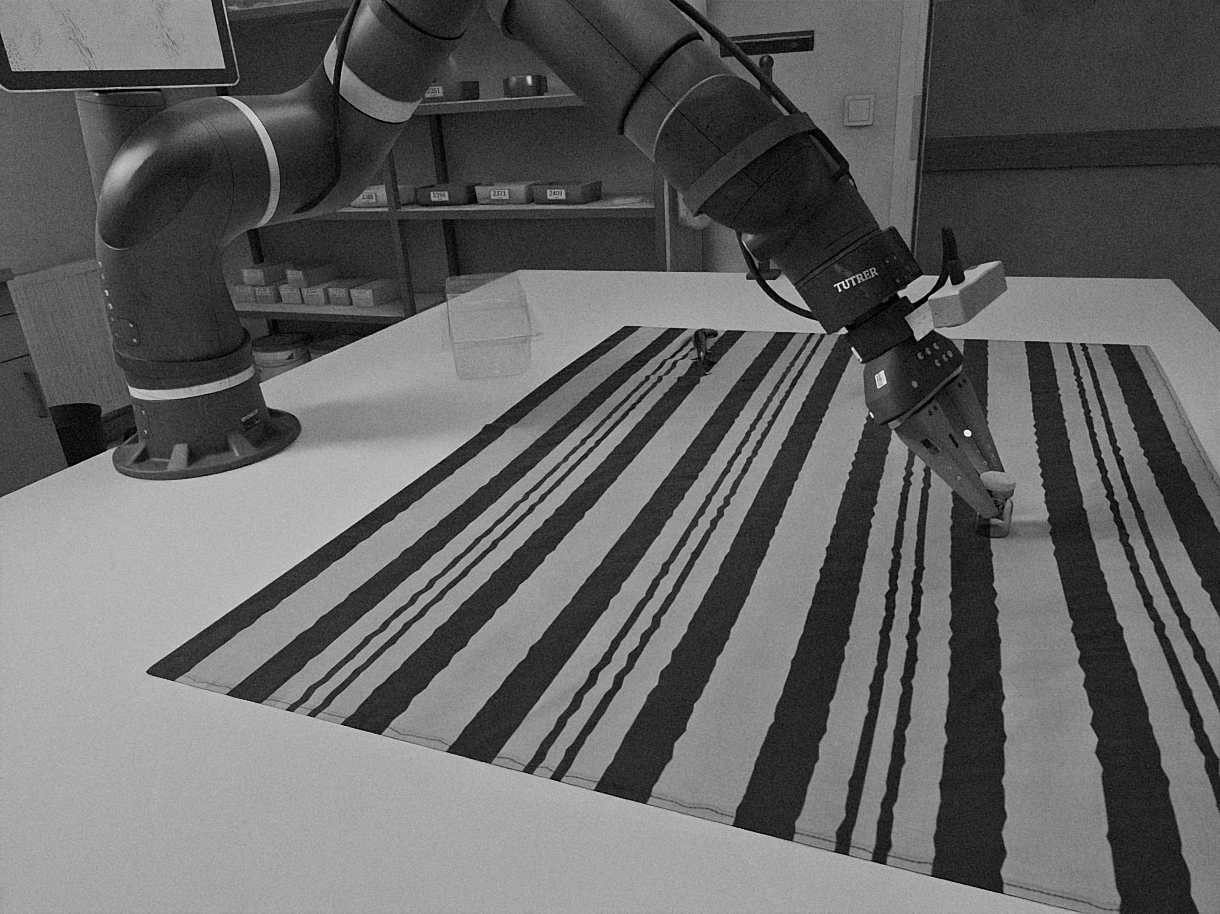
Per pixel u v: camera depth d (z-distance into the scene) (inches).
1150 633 23.24
